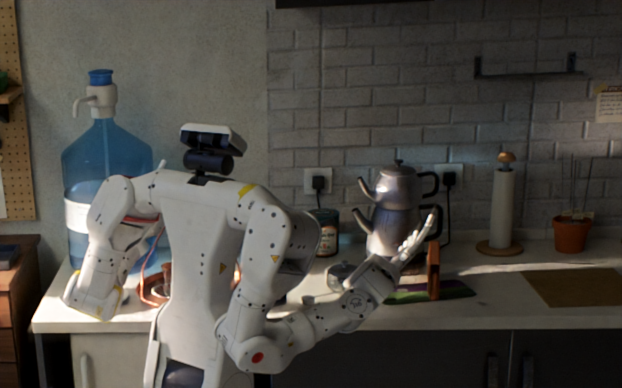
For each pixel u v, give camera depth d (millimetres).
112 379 2806
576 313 2514
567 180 2969
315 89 2965
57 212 3224
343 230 3116
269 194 2137
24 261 3028
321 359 2645
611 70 2838
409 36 2874
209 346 2267
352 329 2335
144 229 2438
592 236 3005
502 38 2844
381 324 2573
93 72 2840
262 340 2159
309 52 2928
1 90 2930
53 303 2812
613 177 2948
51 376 2855
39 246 3276
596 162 2938
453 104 2930
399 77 2921
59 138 3130
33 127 3128
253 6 2905
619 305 2539
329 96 2967
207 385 2268
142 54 2999
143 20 2961
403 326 2567
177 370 2355
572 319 2502
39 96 3088
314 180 3035
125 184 2332
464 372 2606
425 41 2874
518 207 3018
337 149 3023
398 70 2914
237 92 3004
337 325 2266
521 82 2882
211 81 3002
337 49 2914
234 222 2158
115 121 3087
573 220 2942
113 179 2358
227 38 2949
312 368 2658
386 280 2312
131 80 3033
